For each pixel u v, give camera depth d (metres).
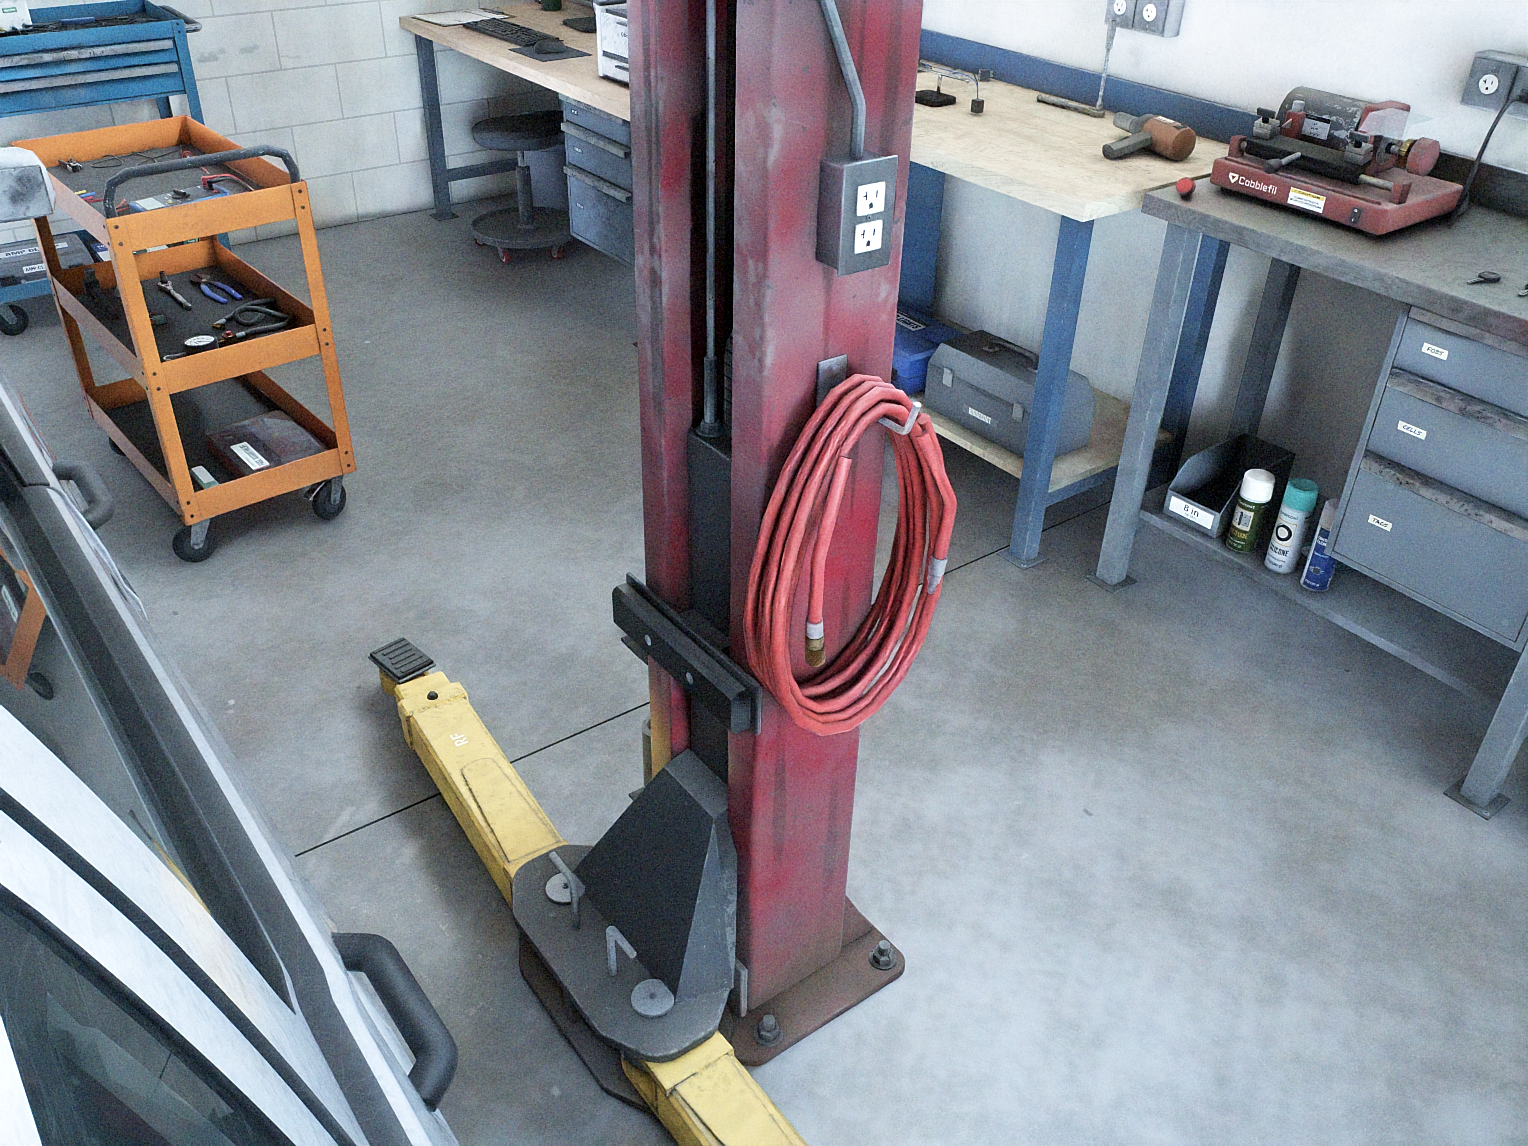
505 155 5.264
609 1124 1.791
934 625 2.822
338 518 3.142
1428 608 2.570
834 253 1.279
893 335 1.434
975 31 3.420
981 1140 1.783
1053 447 2.887
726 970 1.795
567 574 2.958
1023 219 3.498
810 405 1.404
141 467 3.033
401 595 2.871
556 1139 1.769
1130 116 2.869
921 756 2.458
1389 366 2.242
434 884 2.156
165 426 2.727
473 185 5.240
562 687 2.609
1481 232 2.344
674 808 1.827
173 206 2.542
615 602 1.737
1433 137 2.541
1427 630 2.505
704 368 1.523
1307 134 2.483
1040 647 2.762
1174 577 3.007
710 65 1.326
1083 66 3.174
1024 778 2.412
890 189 1.267
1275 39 2.744
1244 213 2.398
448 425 3.573
